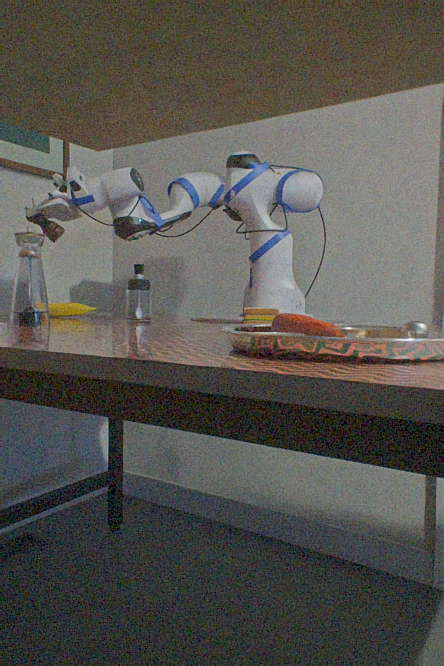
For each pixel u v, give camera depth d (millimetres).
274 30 114
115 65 132
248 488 1981
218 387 458
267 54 125
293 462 1873
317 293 1796
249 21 111
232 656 1291
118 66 133
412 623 1439
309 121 1787
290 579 1644
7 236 1896
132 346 638
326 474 1807
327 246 1770
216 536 1927
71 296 2143
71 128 182
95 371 535
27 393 608
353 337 532
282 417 438
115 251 2305
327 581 1637
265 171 1388
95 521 2039
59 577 1636
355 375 423
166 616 1445
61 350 578
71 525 2002
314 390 412
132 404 525
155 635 1365
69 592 1555
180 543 1869
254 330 725
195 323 1241
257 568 1706
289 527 1879
